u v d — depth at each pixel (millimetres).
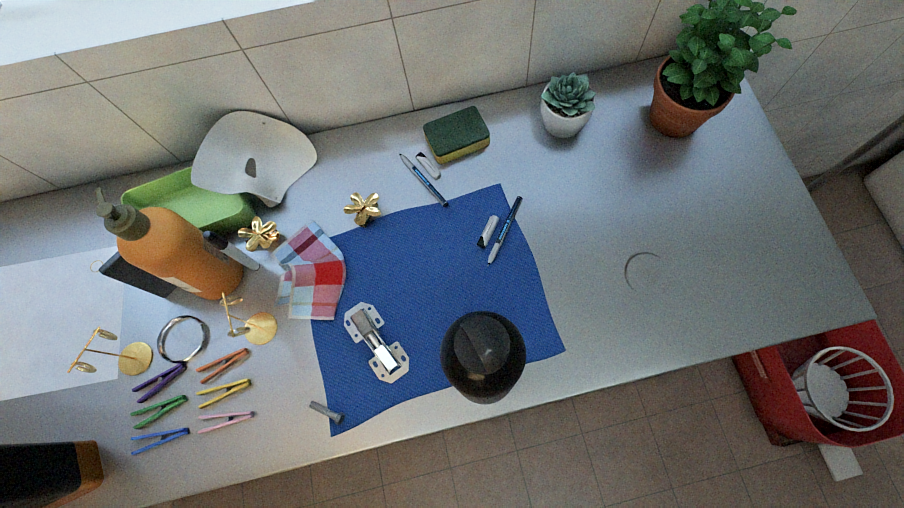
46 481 561
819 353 1247
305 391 674
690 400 1451
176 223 592
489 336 394
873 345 1279
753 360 1358
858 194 1667
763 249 724
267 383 679
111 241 764
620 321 694
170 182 759
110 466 648
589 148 795
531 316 699
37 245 766
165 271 604
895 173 1552
